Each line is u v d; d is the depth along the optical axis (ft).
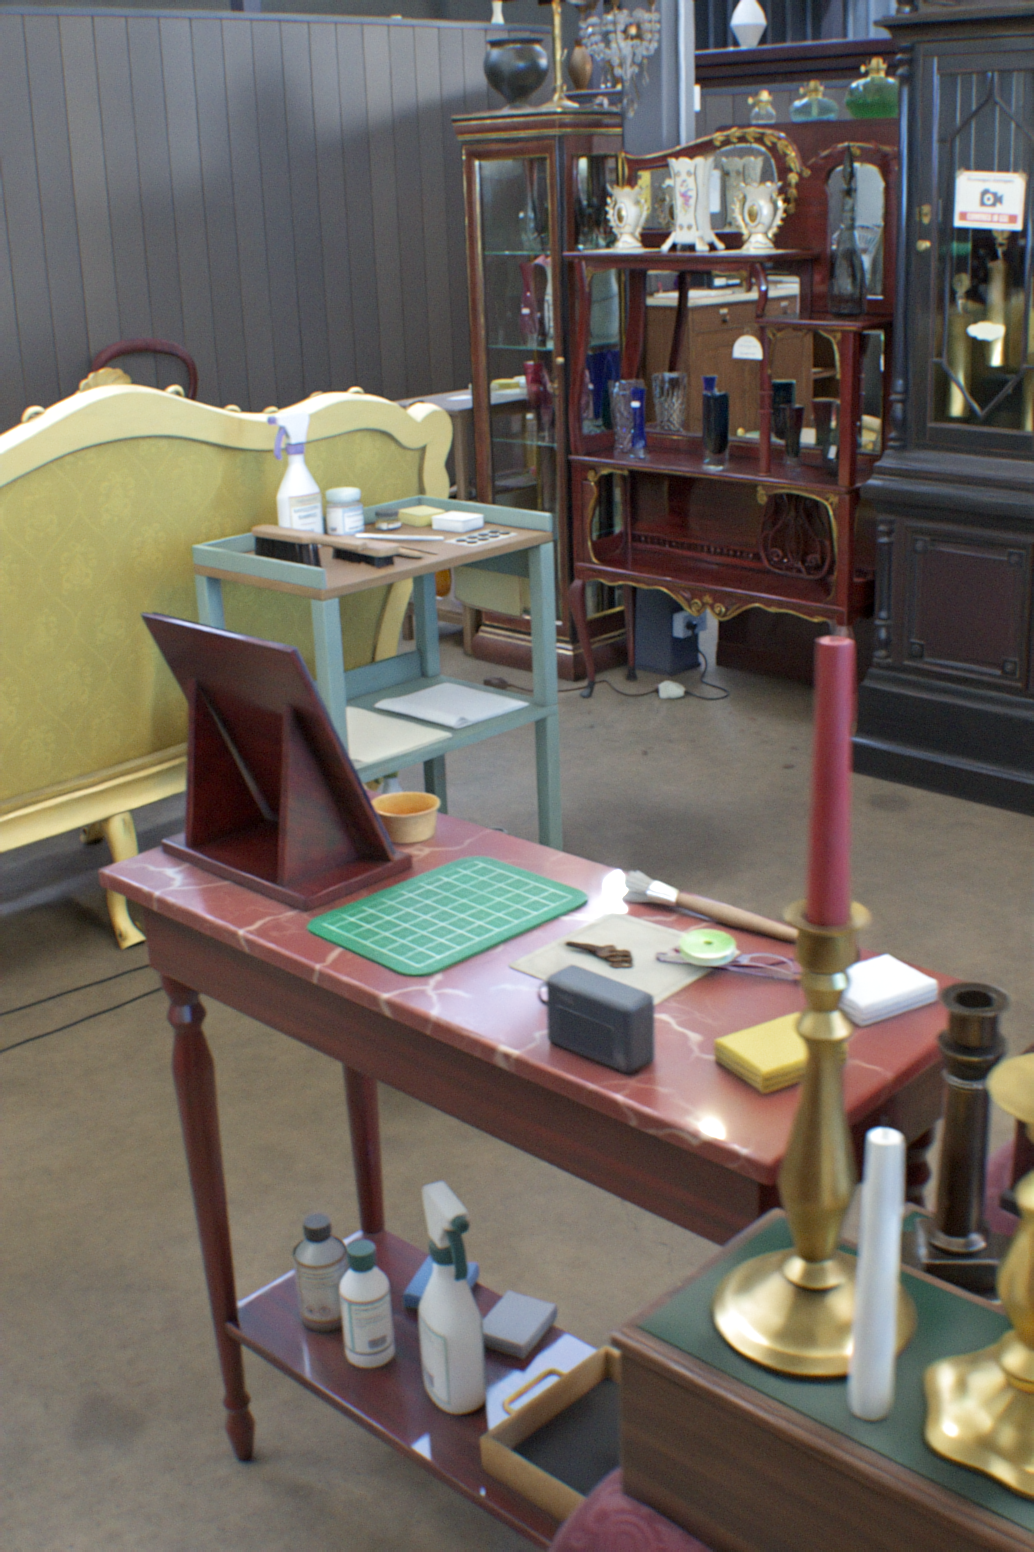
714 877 12.188
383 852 5.660
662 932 5.186
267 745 5.702
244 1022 10.324
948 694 13.437
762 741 15.024
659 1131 4.196
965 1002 3.214
